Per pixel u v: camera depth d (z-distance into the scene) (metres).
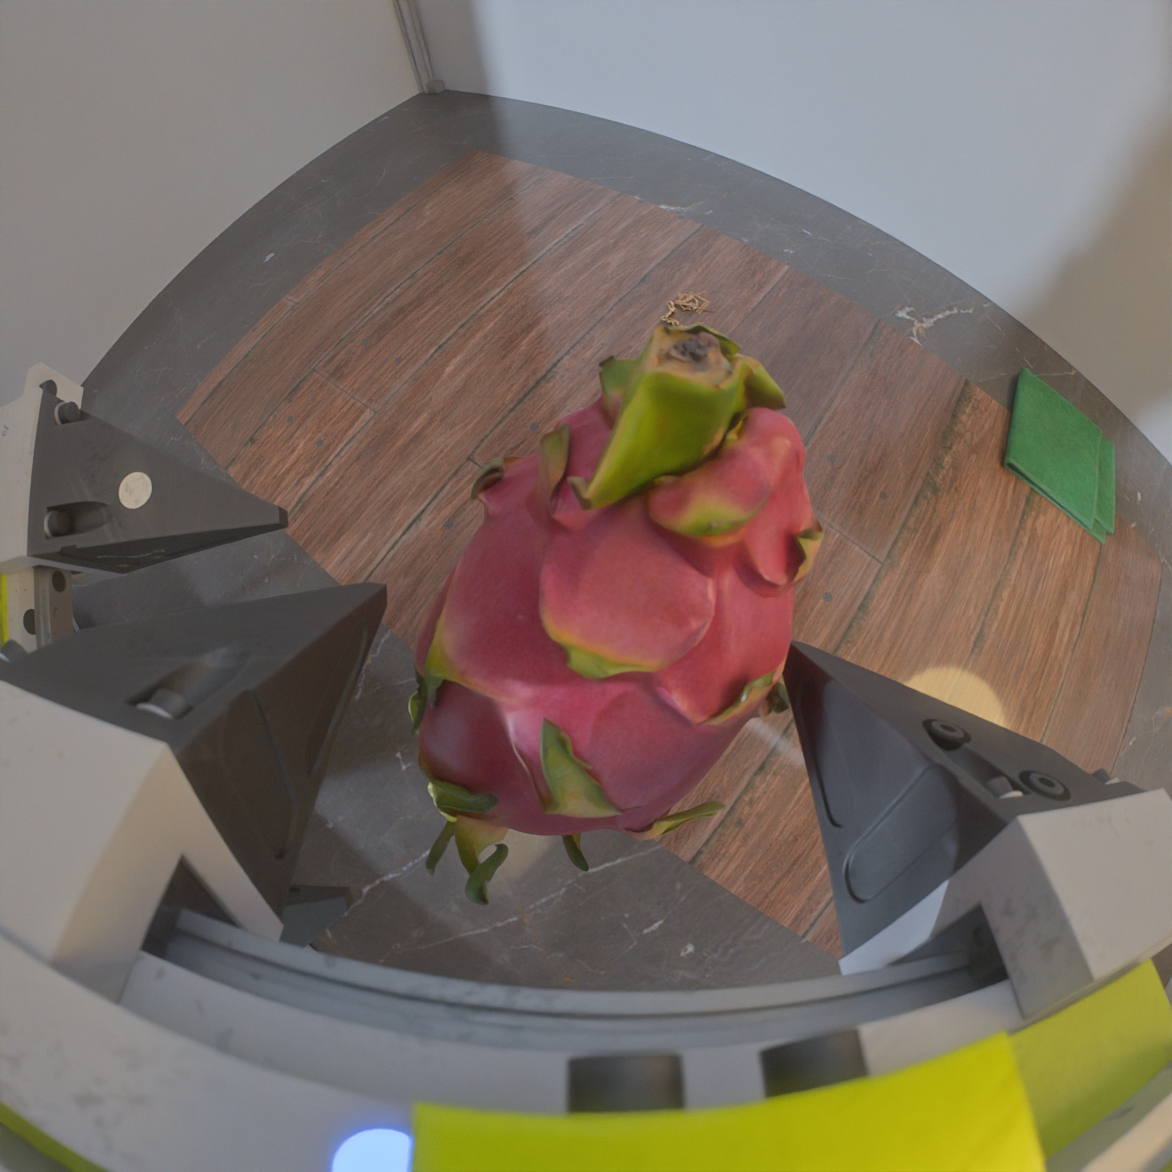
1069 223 0.259
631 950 0.274
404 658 0.329
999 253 0.339
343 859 0.297
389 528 0.352
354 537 0.352
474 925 0.283
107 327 0.432
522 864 0.292
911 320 0.380
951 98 0.246
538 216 0.431
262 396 0.395
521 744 0.084
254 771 0.051
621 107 0.459
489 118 0.503
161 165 0.355
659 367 0.060
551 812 0.084
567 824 0.100
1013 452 0.330
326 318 0.413
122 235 0.375
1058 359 0.367
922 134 0.294
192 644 0.055
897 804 0.062
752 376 0.069
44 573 0.089
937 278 0.395
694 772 0.092
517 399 0.372
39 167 0.234
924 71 0.240
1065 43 0.136
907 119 0.291
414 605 0.336
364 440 0.373
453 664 0.085
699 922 0.276
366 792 0.308
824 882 0.275
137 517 0.091
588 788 0.083
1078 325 0.327
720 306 0.387
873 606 0.317
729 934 0.273
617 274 0.402
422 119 0.518
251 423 0.388
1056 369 0.363
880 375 0.363
